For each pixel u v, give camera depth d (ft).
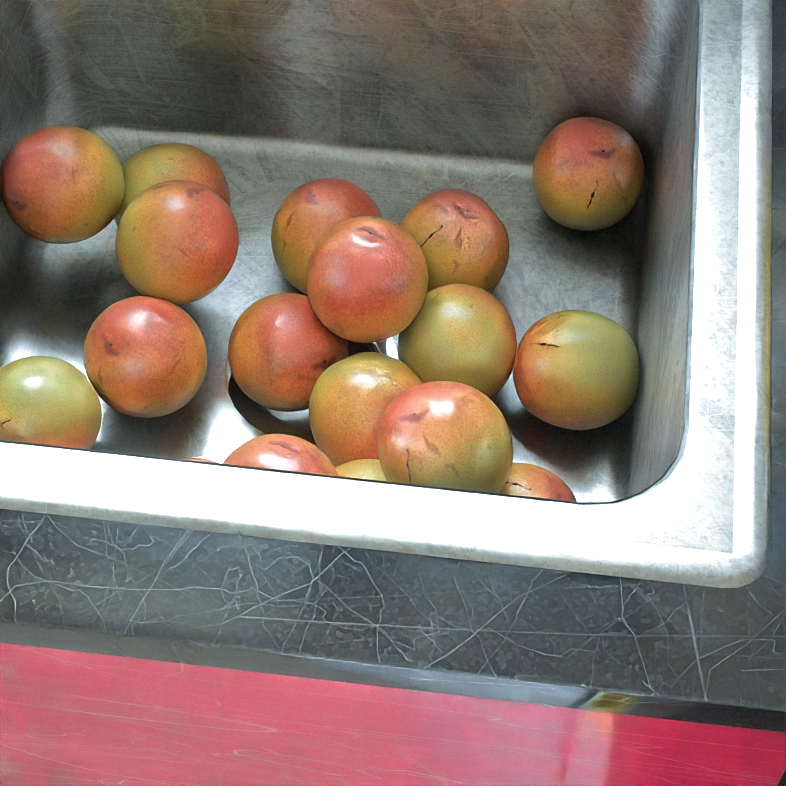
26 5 3.856
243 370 3.703
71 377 3.590
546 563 2.847
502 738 3.080
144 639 2.783
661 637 2.783
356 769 3.266
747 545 2.861
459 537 2.866
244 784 3.390
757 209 3.254
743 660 2.762
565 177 3.897
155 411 3.679
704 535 2.877
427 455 3.240
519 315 3.950
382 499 2.911
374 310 3.553
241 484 2.925
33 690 3.154
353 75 4.030
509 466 3.332
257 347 3.667
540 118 4.064
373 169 4.184
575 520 2.891
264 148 4.210
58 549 2.864
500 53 3.927
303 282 3.844
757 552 2.854
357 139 4.184
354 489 2.921
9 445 2.965
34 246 4.036
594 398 3.613
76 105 4.152
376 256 3.536
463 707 2.998
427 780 3.268
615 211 3.939
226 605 2.809
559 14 3.821
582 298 3.976
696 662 2.759
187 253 3.647
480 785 3.257
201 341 3.701
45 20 3.931
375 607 2.809
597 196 3.897
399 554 2.863
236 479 2.930
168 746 3.285
